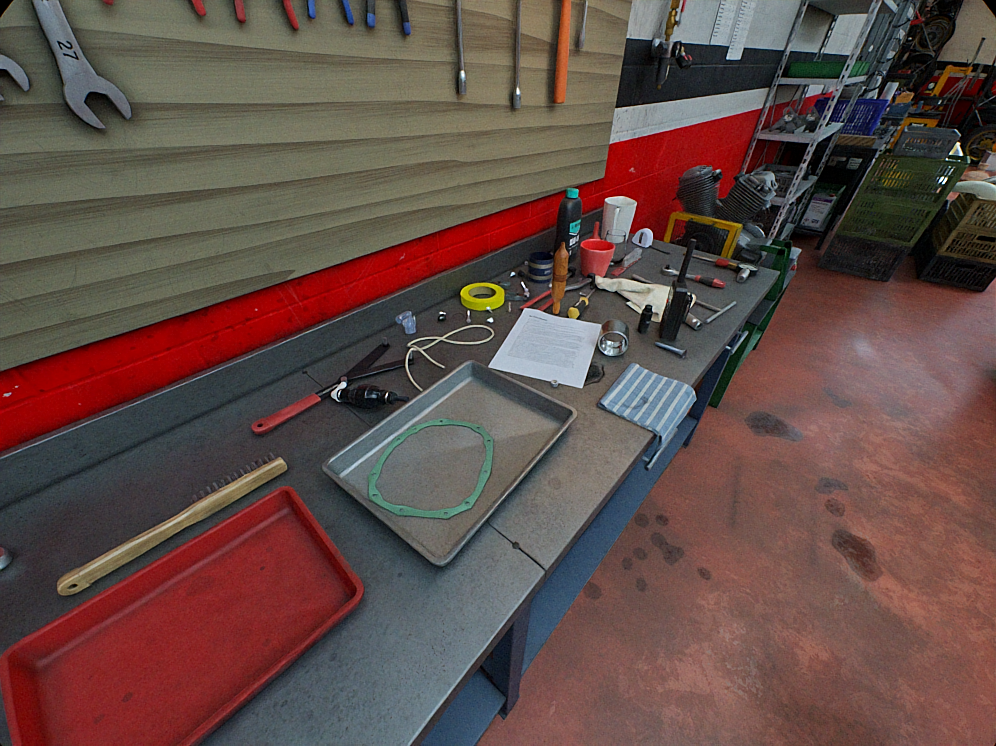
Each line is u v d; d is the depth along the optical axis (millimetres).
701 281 1251
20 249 521
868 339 2599
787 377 2273
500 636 505
